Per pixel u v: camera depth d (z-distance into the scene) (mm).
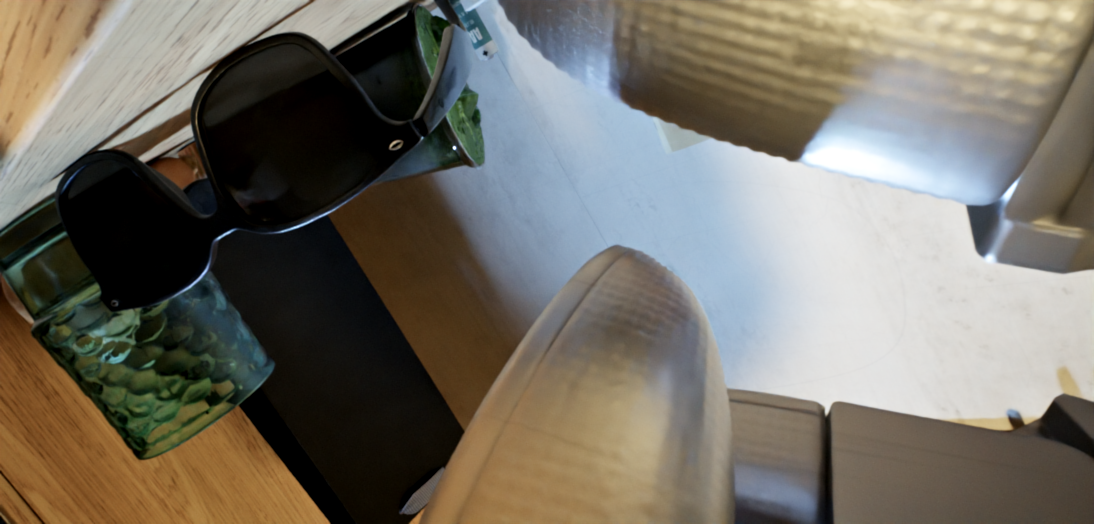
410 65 455
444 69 287
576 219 715
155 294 302
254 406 756
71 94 174
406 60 456
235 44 244
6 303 881
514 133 702
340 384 739
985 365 560
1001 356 549
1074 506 75
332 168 266
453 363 973
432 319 947
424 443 789
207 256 283
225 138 265
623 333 52
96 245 299
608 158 655
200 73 260
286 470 1046
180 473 968
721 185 606
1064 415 83
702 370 52
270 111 261
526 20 51
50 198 352
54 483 886
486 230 798
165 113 307
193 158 502
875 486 76
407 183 831
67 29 149
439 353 980
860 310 595
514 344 877
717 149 591
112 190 284
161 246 288
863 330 603
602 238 709
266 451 1034
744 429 81
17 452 868
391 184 848
